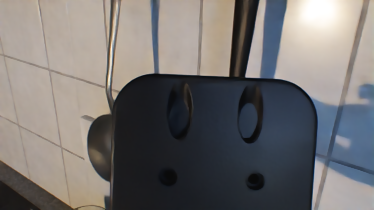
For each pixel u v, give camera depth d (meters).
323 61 0.265
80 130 0.519
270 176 0.070
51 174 0.634
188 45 0.340
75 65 0.470
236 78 0.068
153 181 0.070
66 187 0.613
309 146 0.069
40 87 0.550
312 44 0.266
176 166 0.070
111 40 0.317
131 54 0.394
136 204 0.071
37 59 0.526
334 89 0.267
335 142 0.281
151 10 0.354
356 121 0.265
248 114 0.071
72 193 0.607
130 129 0.069
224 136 0.069
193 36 0.332
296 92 0.068
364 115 0.260
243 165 0.070
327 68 0.265
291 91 0.068
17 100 0.617
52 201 0.642
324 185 0.300
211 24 0.315
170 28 0.346
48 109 0.558
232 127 0.069
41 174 0.661
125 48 0.397
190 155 0.070
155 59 0.374
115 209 0.071
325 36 0.258
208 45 0.325
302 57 0.274
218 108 0.069
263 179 0.070
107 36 0.409
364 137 0.265
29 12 0.496
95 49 0.431
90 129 0.373
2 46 0.583
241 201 0.070
